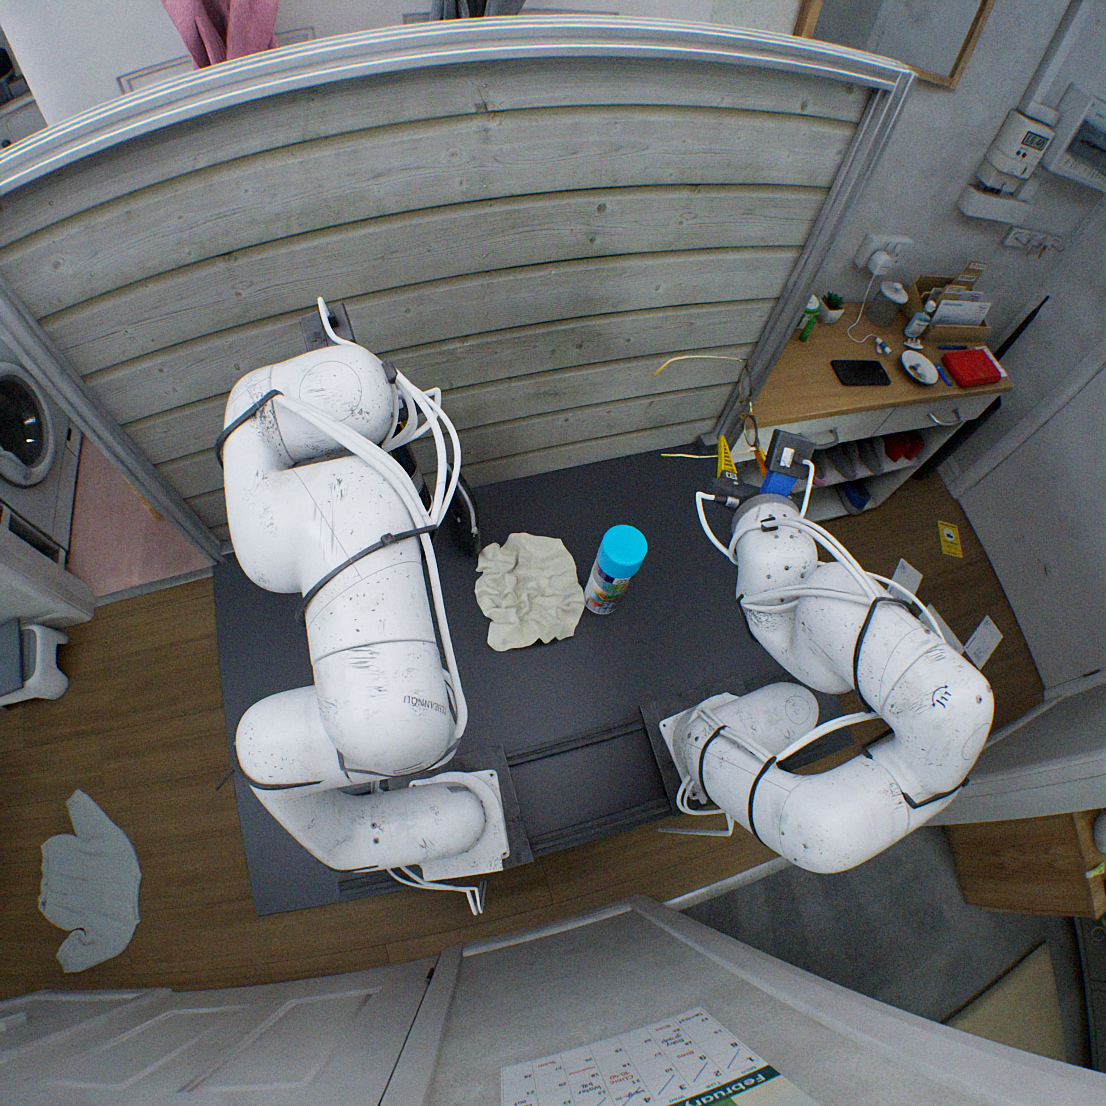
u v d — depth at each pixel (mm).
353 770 376
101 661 1689
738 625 936
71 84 441
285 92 368
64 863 1414
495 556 957
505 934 1399
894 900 1405
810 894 1430
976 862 1336
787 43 368
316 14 456
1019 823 1168
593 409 908
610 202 555
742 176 543
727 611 946
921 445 1538
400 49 345
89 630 1730
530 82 412
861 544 1876
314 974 1352
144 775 1552
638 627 934
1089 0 404
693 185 548
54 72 418
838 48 385
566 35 354
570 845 802
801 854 387
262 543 338
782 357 1158
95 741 1585
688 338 796
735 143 501
